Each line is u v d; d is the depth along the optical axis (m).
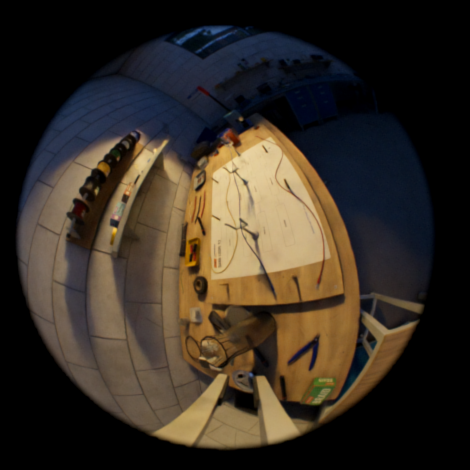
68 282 0.169
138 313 0.402
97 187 0.288
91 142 0.266
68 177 0.185
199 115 1.528
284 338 0.231
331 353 0.125
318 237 0.247
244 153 0.541
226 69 0.623
